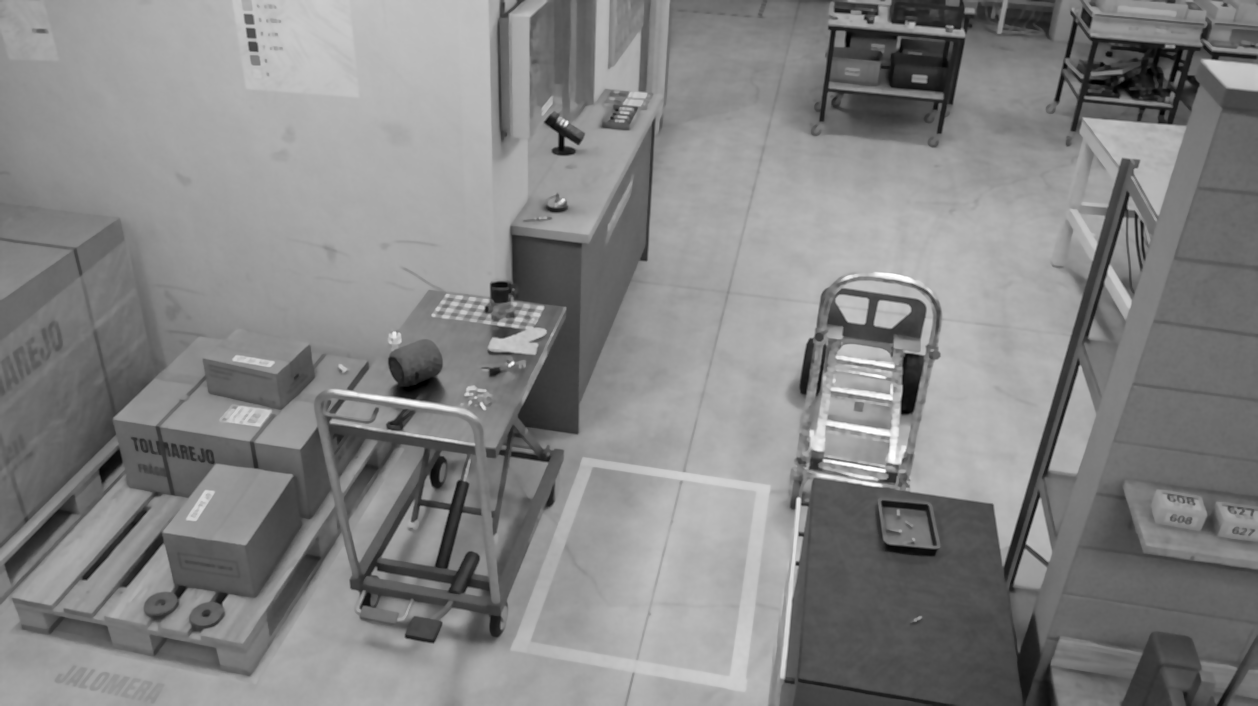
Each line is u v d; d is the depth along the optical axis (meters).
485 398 3.227
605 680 3.355
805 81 8.735
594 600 3.652
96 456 3.995
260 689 3.275
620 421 4.558
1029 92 8.714
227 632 3.277
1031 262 6.008
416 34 3.508
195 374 3.949
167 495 3.819
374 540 3.590
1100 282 2.469
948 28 7.107
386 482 4.155
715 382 4.842
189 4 3.613
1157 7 7.122
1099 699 2.262
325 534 3.757
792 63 9.159
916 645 2.260
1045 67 9.357
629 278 5.378
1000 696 2.148
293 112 3.739
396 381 3.273
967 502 2.675
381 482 4.151
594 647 3.471
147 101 3.833
